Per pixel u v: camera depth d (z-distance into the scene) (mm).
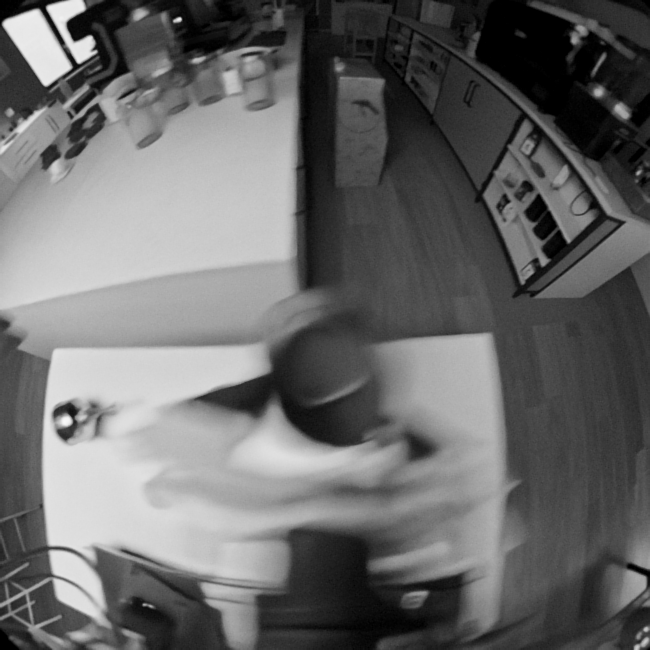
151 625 175
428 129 2132
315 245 1569
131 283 483
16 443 1012
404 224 1648
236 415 126
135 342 848
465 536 79
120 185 588
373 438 177
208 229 513
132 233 516
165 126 703
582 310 1497
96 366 397
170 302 594
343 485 87
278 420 170
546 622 724
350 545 69
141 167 612
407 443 143
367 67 1052
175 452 86
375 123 1260
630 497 981
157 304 594
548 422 1230
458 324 1425
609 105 544
